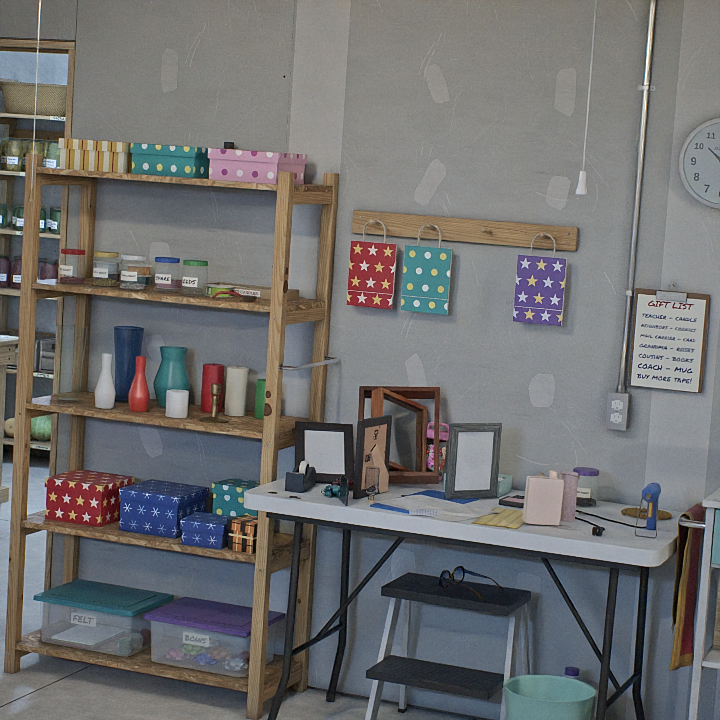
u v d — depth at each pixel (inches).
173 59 236.24
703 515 204.69
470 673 215.76
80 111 241.90
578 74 216.80
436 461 219.32
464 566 227.03
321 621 234.84
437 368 226.27
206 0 233.88
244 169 219.36
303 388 233.14
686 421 215.29
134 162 225.07
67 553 246.05
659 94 213.44
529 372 221.94
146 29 237.36
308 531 232.64
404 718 226.97
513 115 220.13
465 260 223.82
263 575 220.53
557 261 217.14
